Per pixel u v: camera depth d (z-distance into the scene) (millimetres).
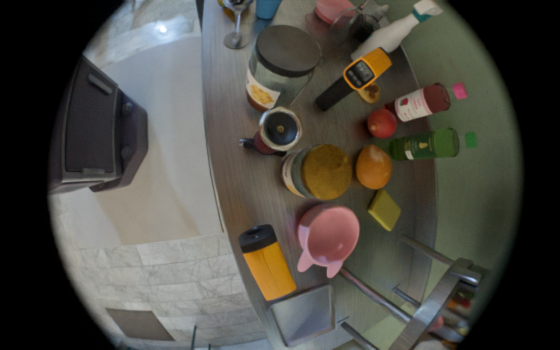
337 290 361
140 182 274
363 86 221
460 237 281
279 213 316
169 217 295
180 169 301
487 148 192
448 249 319
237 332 1040
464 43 152
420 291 396
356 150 360
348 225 323
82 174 117
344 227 326
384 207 362
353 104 358
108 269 736
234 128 290
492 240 180
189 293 946
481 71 146
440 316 120
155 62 266
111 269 747
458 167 283
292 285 169
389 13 300
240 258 297
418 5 132
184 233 304
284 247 320
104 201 243
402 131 409
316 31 331
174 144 295
